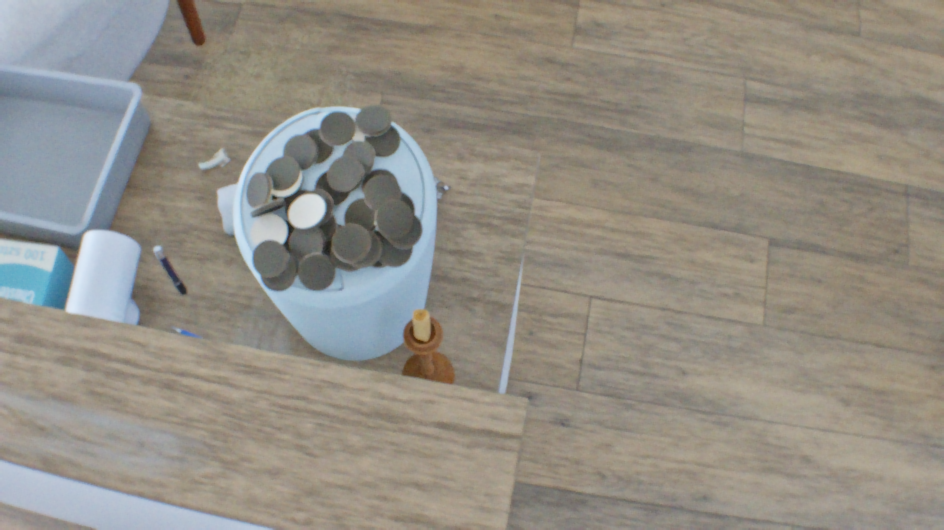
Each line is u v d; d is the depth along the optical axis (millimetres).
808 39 2303
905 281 2057
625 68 2259
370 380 773
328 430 757
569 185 2139
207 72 2254
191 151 1254
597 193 2132
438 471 745
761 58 2277
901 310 2031
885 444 1917
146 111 1278
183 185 1234
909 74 2271
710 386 1967
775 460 1907
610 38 2292
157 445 751
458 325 1163
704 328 2014
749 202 2127
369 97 2225
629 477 1896
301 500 736
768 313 2027
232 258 1195
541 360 1987
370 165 942
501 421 761
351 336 1037
